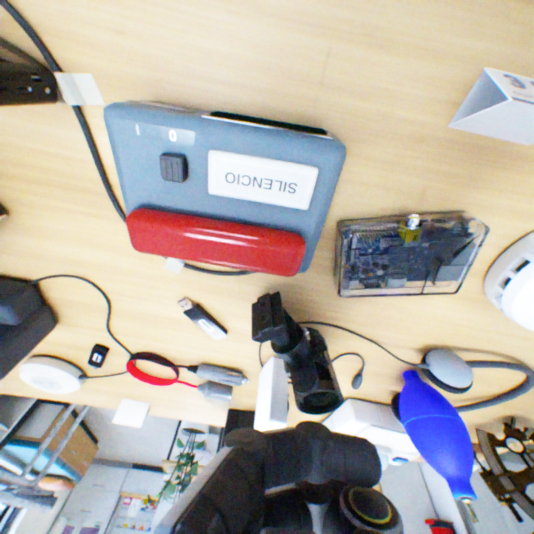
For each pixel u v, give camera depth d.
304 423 0.147
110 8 0.130
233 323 0.284
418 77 0.135
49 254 0.243
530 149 0.152
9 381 0.446
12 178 0.196
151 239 0.139
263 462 0.120
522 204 0.172
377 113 0.146
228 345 0.314
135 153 0.128
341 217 0.190
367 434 0.354
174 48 0.137
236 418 0.421
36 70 0.136
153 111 0.119
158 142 0.123
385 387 0.343
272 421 0.253
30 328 0.269
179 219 0.136
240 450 0.116
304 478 0.125
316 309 0.257
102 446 3.790
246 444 0.122
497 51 0.127
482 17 0.120
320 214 0.140
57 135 0.172
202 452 2.901
